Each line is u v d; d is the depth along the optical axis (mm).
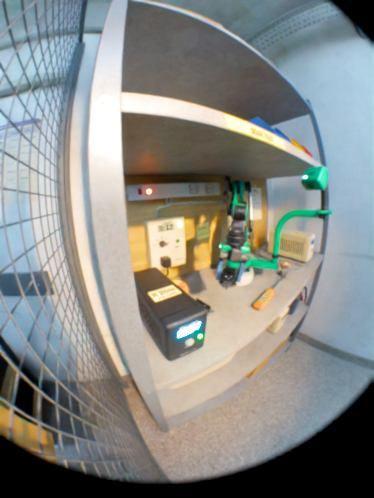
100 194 146
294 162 390
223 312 416
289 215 445
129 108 152
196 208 731
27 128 480
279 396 286
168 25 218
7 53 299
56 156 505
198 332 271
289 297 382
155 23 210
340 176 533
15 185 484
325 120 527
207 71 423
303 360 467
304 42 311
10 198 478
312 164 388
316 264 509
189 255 731
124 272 158
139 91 556
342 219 547
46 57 436
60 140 483
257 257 783
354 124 323
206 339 317
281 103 537
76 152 581
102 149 144
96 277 637
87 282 622
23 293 147
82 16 252
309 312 698
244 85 474
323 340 471
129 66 391
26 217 515
